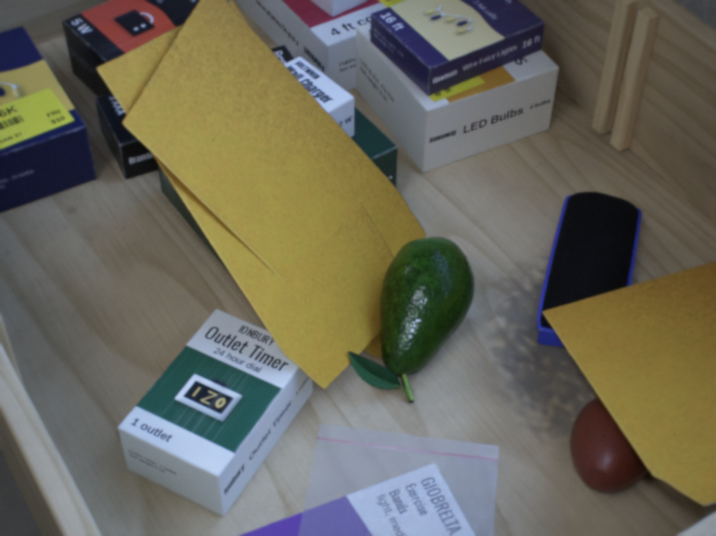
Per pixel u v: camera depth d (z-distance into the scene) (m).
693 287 0.864
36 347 0.903
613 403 0.752
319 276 0.870
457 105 0.997
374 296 0.907
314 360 0.837
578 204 0.958
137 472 0.824
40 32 1.151
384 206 0.954
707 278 0.871
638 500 0.815
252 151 0.858
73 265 0.961
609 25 1.012
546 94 1.040
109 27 1.077
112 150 1.043
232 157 0.841
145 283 0.948
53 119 0.990
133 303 0.933
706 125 0.954
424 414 0.863
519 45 1.018
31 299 0.936
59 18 1.152
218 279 0.951
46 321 0.921
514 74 1.017
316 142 0.914
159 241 0.979
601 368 0.794
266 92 0.889
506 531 0.798
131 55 0.811
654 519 0.805
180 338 0.910
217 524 0.801
